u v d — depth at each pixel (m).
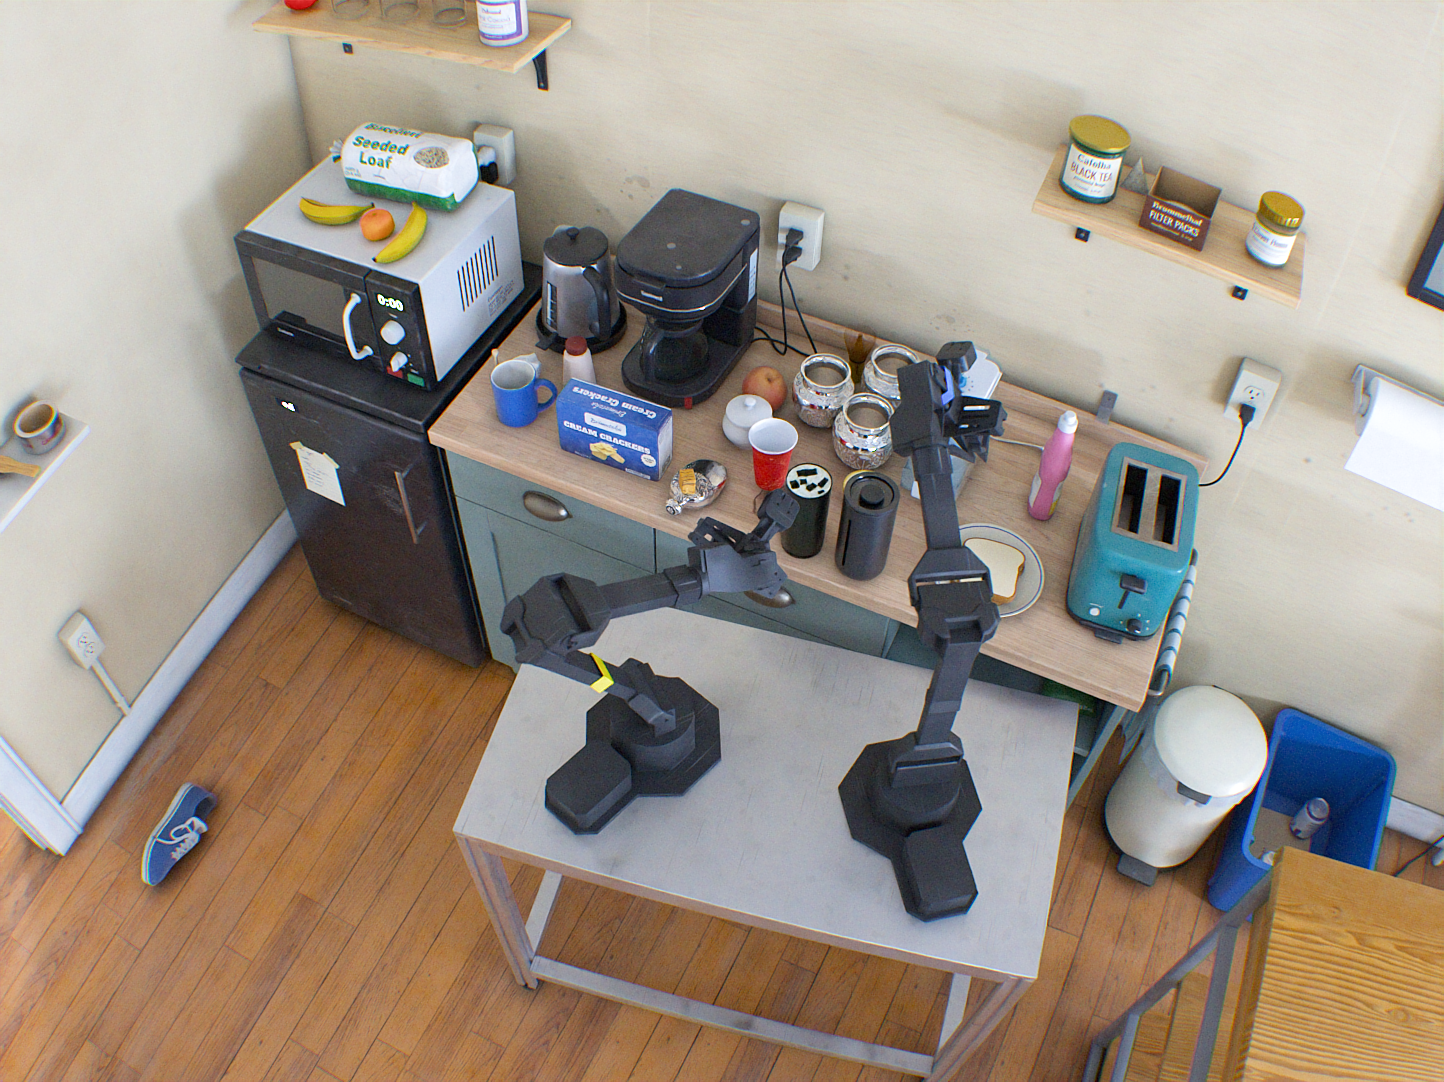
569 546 2.232
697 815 1.776
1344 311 1.739
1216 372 1.957
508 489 2.178
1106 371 2.072
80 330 2.059
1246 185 1.667
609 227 2.336
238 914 2.426
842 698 1.904
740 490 2.045
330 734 2.711
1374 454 1.759
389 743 2.704
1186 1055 1.835
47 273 1.916
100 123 1.885
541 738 1.846
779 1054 2.301
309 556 2.754
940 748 1.643
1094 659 1.857
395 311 2.042
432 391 2.200
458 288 2.125
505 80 2.148
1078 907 2.500
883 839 1.749
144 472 2.400
